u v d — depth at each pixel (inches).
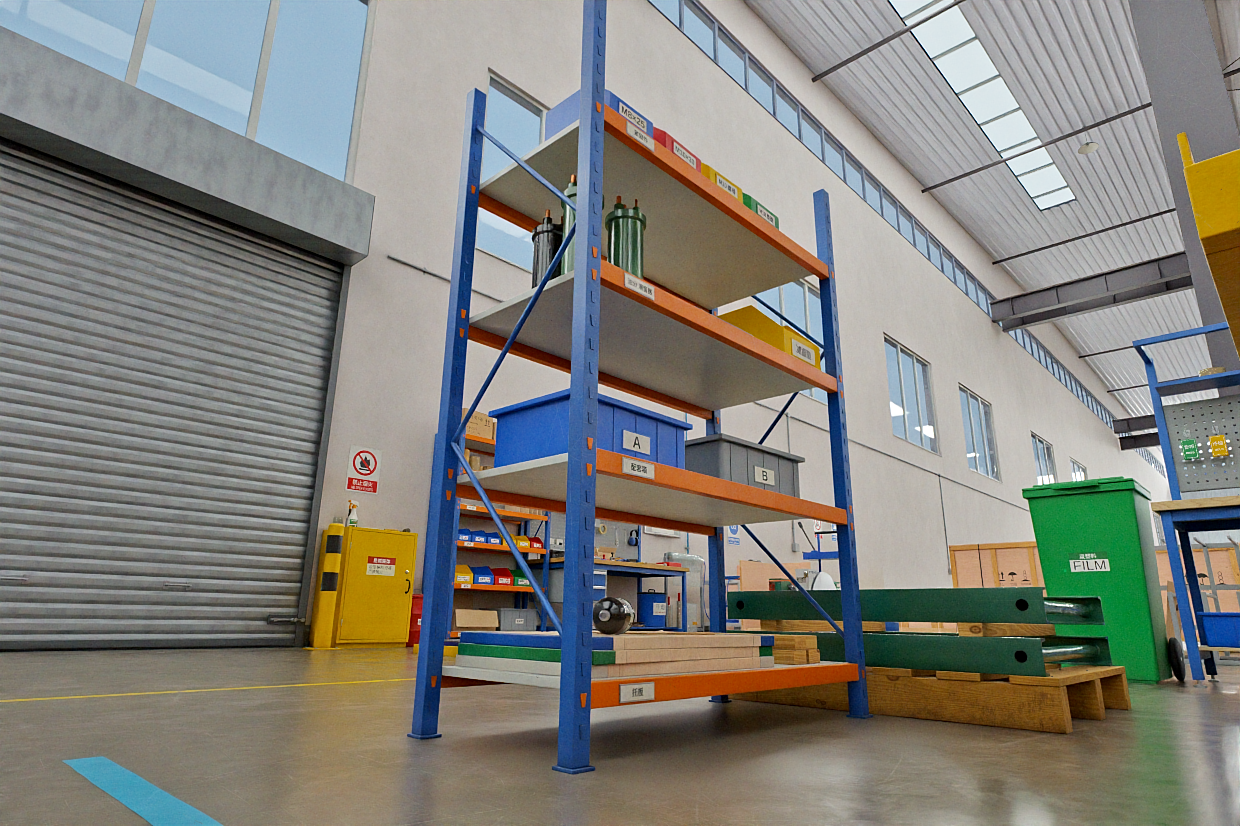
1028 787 44.38
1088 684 77.78
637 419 64.17
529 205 76.61
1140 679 127.84
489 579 252.79
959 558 388.13
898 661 78.40
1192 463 144.57
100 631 180.33
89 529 183.07
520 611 260.95
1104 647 90.70
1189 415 146.54
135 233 205.44
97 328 193.38
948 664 74.85
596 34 62.90
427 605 61.71
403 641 223.14
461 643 61.88
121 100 194.65
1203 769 50.92
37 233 187.93
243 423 215.74
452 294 70.05
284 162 225.60
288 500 220.77
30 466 177.11
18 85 178.19
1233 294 31.67
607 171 70.56
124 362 196.52
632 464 56.00
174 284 209.91
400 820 35.07
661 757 52.14
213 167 209.29
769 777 46.04
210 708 74.74
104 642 179.41
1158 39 173.87
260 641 205.57
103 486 187.22
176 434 202.13
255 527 211.93
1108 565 133.96
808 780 45.35
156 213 210.23
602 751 54.12
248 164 217.06
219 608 200.78
